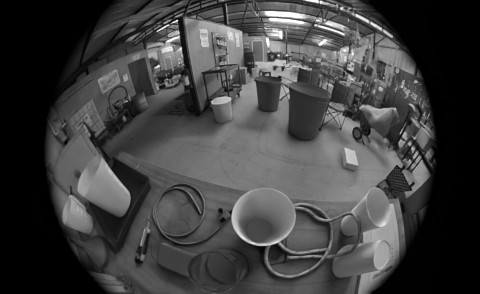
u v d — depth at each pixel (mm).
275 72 5334
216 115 2153
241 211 203
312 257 170
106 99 2404
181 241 226
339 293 72
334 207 250
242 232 193
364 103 1815
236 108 2585
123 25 965
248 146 1757
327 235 203
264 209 234
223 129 2082
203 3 2467
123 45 2112
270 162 1534
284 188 1268
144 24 1990
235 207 179
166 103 3450
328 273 129
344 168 1322
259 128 2031
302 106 1415
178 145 1893
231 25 6836
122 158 448
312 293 102
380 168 1158
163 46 7707
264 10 4173
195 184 345
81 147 355
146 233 217
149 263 163
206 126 2192
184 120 2447
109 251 138
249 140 1843
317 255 170
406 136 1564
